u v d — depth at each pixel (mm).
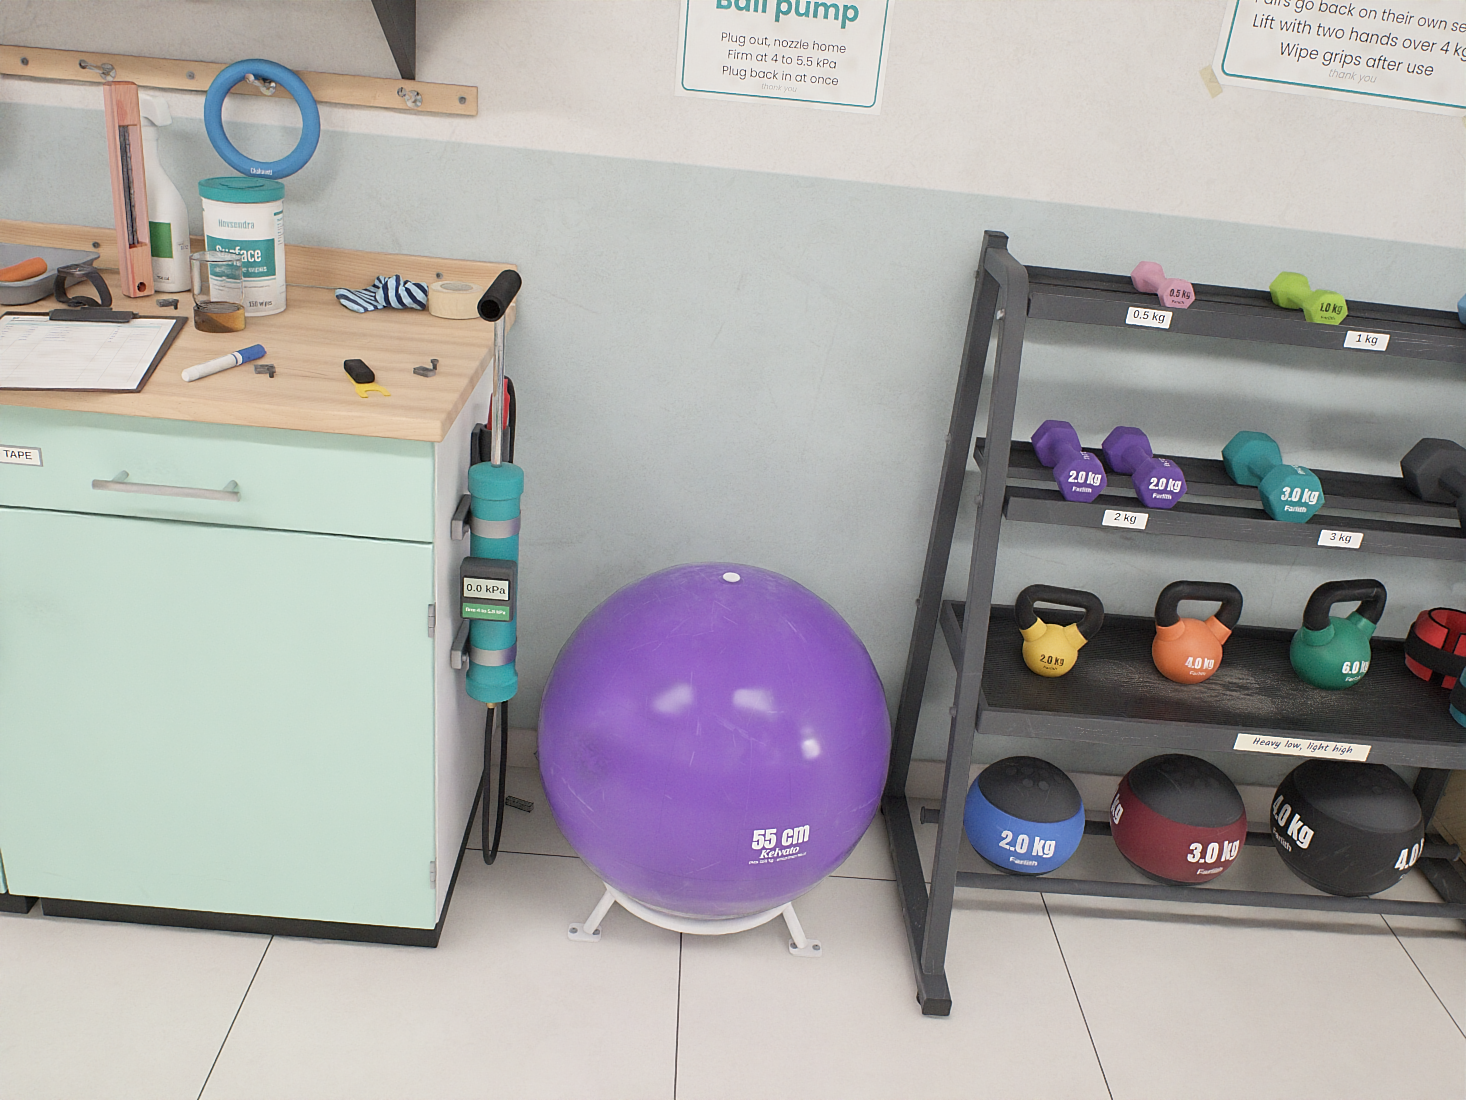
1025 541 2090
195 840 1671
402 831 1666
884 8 1742
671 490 2046
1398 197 1856
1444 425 2009
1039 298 1666
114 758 1615
